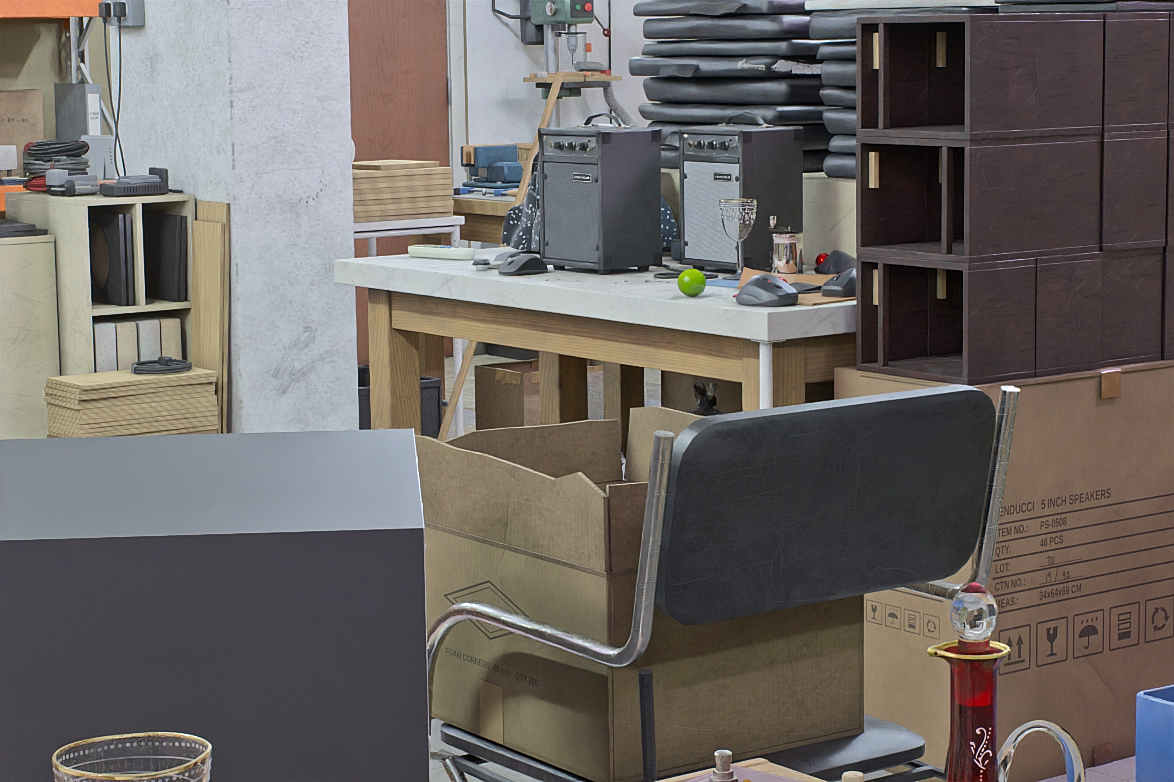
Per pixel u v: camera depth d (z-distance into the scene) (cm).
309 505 245.1
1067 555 437.6
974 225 418.5
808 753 298.3
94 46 917.6
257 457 273.4
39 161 667.0
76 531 233.8
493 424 788.7
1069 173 431.0
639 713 287.3
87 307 644.7
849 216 509.4
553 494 291.6
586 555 285.6
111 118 924.4
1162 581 452.6
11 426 652.7
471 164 793.7
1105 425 439.9
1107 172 435.7
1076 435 435.8
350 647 234.2
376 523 235.6
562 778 293.8
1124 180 438.3
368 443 281.7
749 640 295.2
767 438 273.9
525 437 333.3
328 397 667.4
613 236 502.6
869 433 282.9
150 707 233.4
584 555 286.0
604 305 471.5
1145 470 447.0
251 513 241.4
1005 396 295.6
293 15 649.6
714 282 482.0
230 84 641.6
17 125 884.0
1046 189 428.2
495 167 785.6
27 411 654.8
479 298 504.4
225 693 233.8
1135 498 446.3
